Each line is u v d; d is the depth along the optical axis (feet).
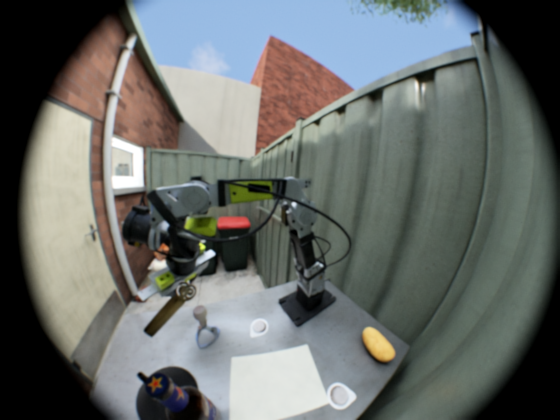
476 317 0.374
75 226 1.555
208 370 0.671
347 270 1.958
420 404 0.245
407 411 0.272
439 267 0.905
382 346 0.826
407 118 1.066
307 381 0.699
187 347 0.790
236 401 0.515
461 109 0.632
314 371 0.774
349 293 1.828
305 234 1.100
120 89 2.252
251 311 1.309
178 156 5.481
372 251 1.536
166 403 0.193
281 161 3.821
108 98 1.922
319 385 0.669
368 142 1.560
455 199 0.803
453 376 0.213
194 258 0.786
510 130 0.274
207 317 1.129
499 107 0.348
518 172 0.249
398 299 1.214
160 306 3.679
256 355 0.866
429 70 0.740
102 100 1.733
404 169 1.178
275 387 0.645
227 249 6.136
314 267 1.234
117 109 2.460
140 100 3.532
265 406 0.515
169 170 5.389
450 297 0.740
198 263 0.932
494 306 0.228
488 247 0.483
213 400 0.486
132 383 0.359
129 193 3.975
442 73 0.653
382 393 0.847
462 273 0.690
